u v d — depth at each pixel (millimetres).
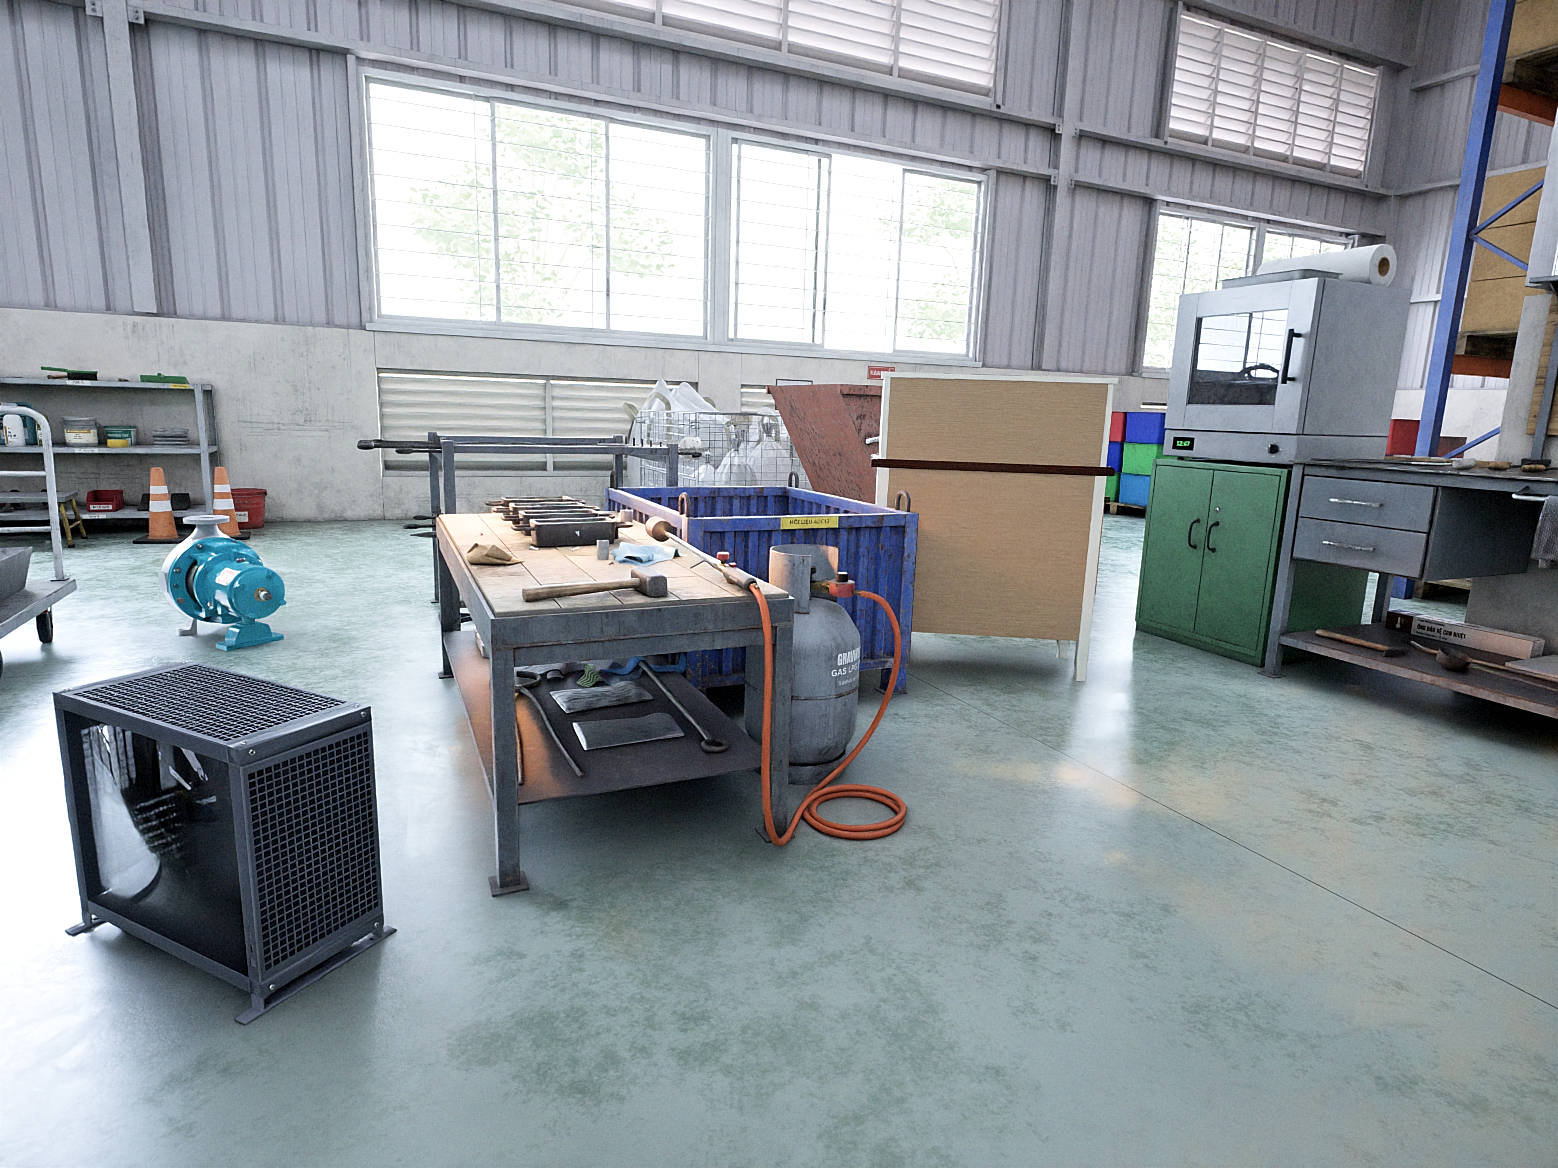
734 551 2637
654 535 2368
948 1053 1312
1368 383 3408
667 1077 1247
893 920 1651
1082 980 1492
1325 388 3309
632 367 7344
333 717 1400
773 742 1903
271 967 1350
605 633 1696
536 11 6563
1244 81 9702
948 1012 1402
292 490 6464
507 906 1655
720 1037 1330
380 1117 1162
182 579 3335
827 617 2185
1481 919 1719
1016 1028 1370
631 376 7354
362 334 6465
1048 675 3252
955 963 1527
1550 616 3068
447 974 1454
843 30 7665
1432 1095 1260
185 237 6053
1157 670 3363
